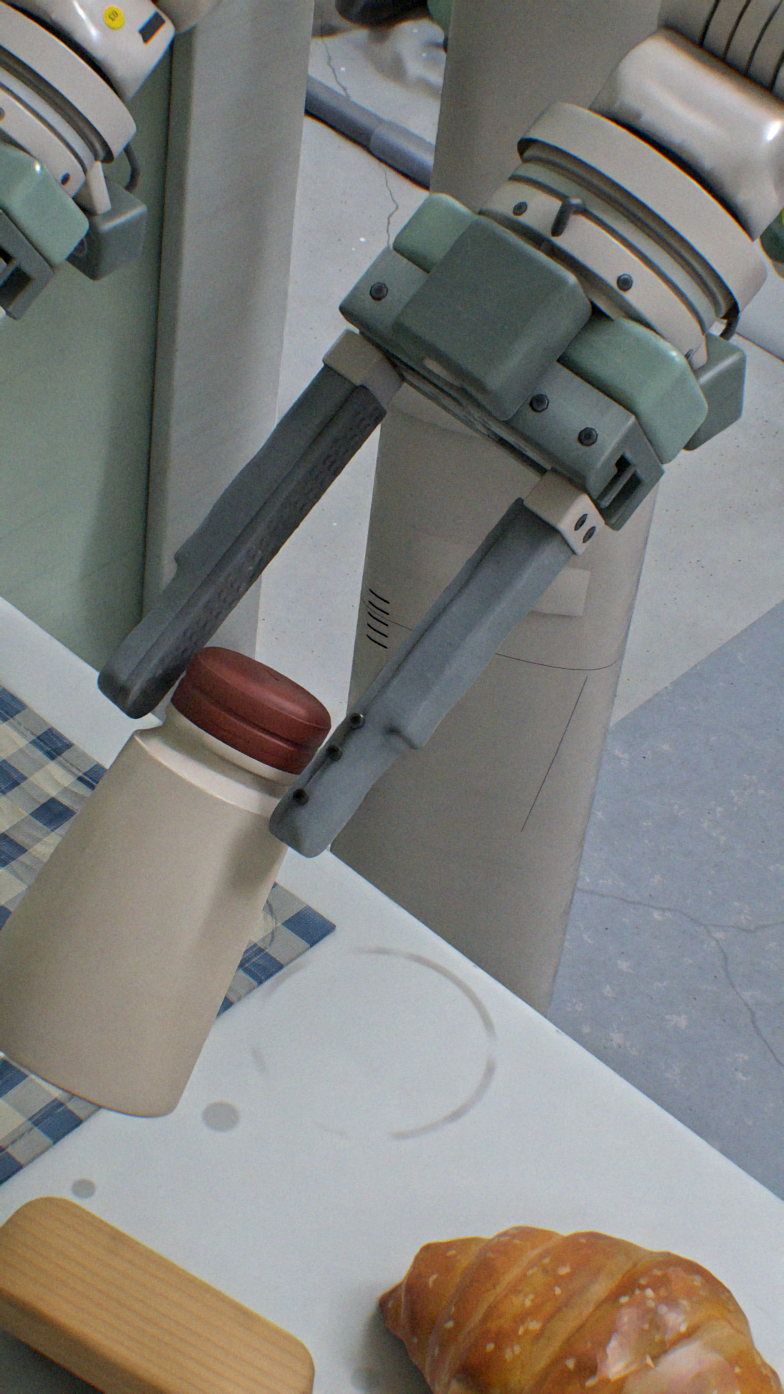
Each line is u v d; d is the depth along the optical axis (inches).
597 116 26.76
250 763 27.11
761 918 88.57
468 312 26.24
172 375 59.49
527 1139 32.83
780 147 27.03
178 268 57.63
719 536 101.79
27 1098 32.47
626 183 26.45
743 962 87.17
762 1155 81.81
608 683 59.01
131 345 58.86
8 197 33.73
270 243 59.42
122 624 64.30
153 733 27.61
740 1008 85.81
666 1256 29.65
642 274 26.59
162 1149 32.24
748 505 103.22
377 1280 31.21
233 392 61.39
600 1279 29.12
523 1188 32.31
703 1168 32.75
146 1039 27.23
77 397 58.43
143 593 64.16
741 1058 84.39
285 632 96.00
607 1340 28.42
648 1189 32.46
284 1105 32.86
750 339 110.43
